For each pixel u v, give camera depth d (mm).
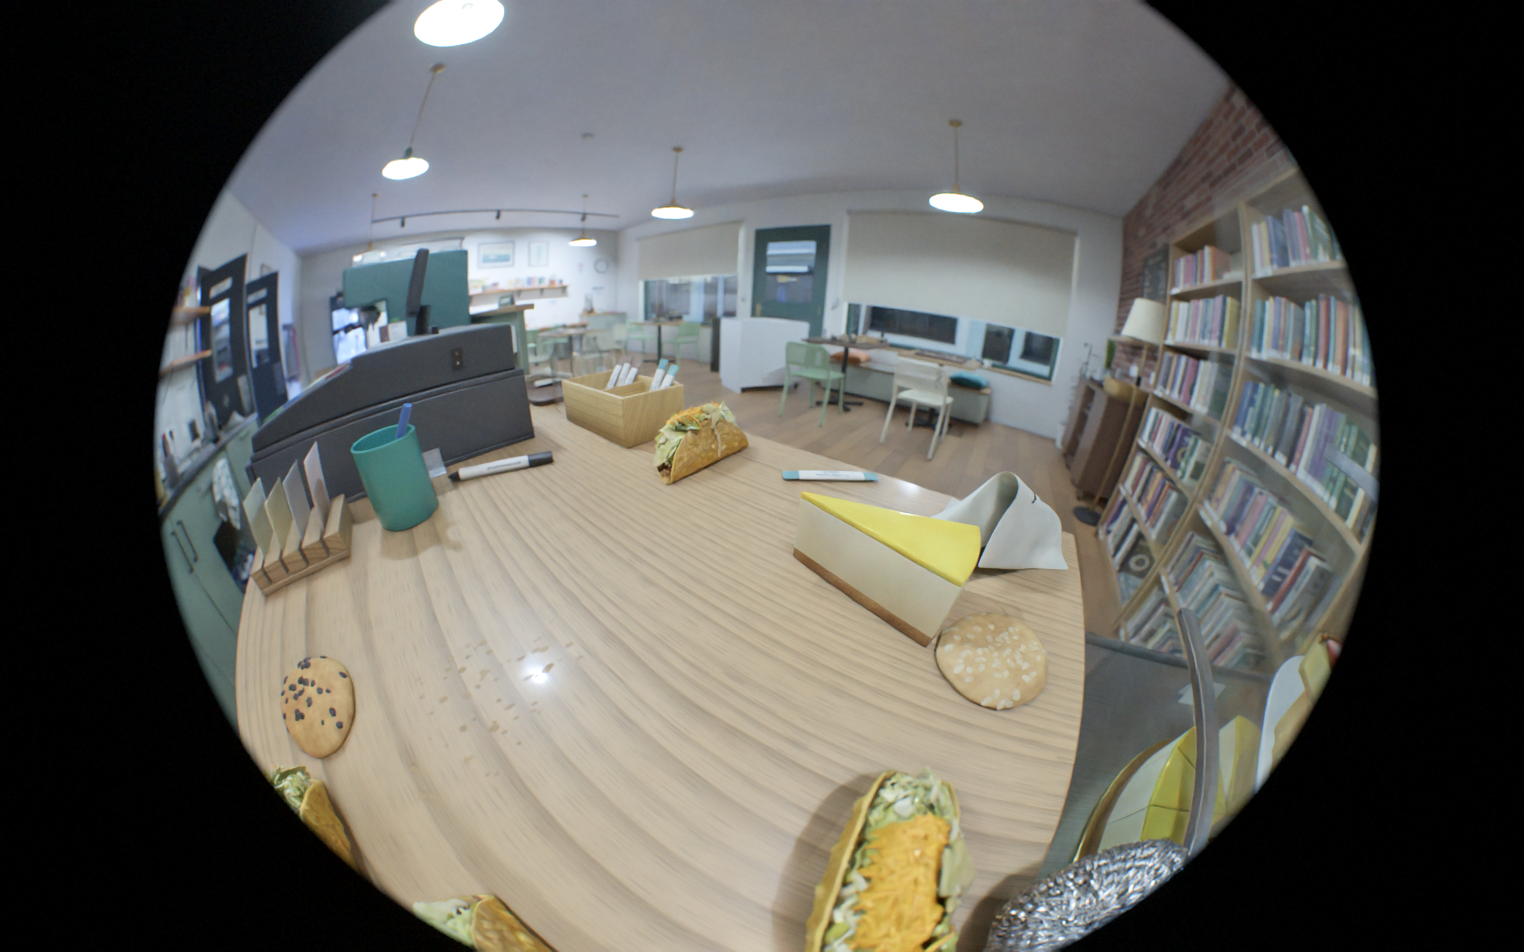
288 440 158
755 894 55
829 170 3171
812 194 4065
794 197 4221
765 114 1974
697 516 313
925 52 914
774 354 4179
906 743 128
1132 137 803
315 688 56
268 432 132
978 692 144
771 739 134
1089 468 1973
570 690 145
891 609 201
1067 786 77
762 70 1337
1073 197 2153
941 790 71
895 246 3738
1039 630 186
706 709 148
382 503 211
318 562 145
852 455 2676
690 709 147
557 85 1179
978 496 233
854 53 1066
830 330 4686
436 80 570
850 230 3968
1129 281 2118
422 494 249
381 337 643
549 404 607
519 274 5238
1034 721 123
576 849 63
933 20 615
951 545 189
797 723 143
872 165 2861
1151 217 1367
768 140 2487
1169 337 1071
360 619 130
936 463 2613
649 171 3215
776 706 152
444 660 135
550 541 260
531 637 171
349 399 227
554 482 348
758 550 275
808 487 373
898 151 2406
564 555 247
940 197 2026
